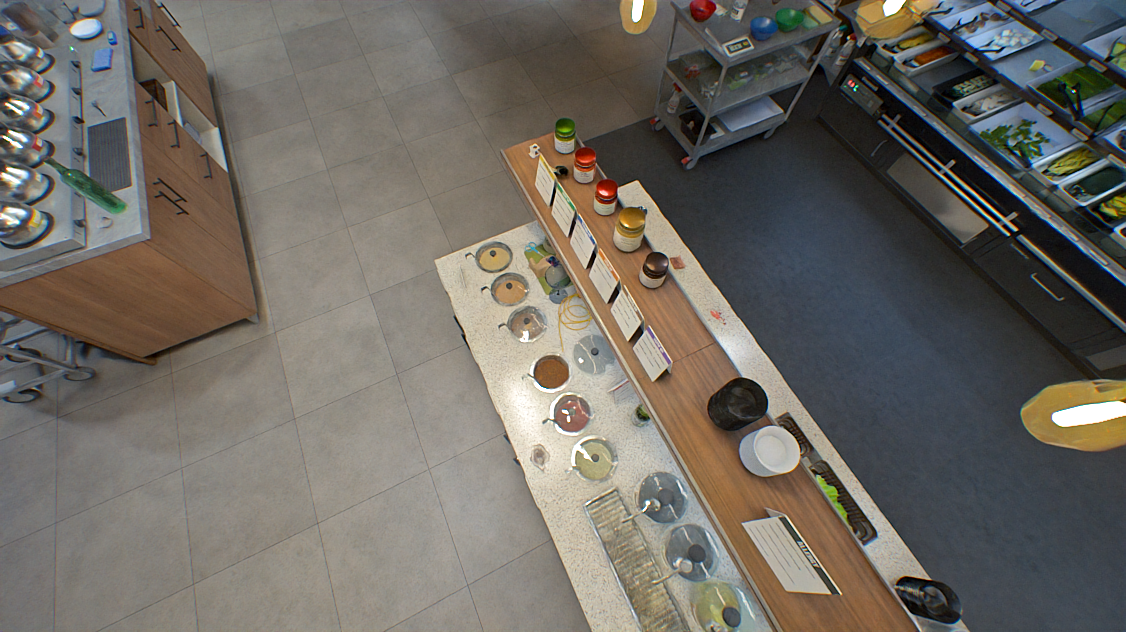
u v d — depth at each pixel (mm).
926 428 2385
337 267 2838
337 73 3655
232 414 2428
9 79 2019
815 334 2625
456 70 3669
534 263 1729
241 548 2145
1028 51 2537
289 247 2906
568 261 1262
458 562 2115
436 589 2068
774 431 952
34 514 2216
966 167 2580
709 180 3146
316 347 2598
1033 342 2599
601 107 3474
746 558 938
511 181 3147
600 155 3253
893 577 1310
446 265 1786
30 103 1987
